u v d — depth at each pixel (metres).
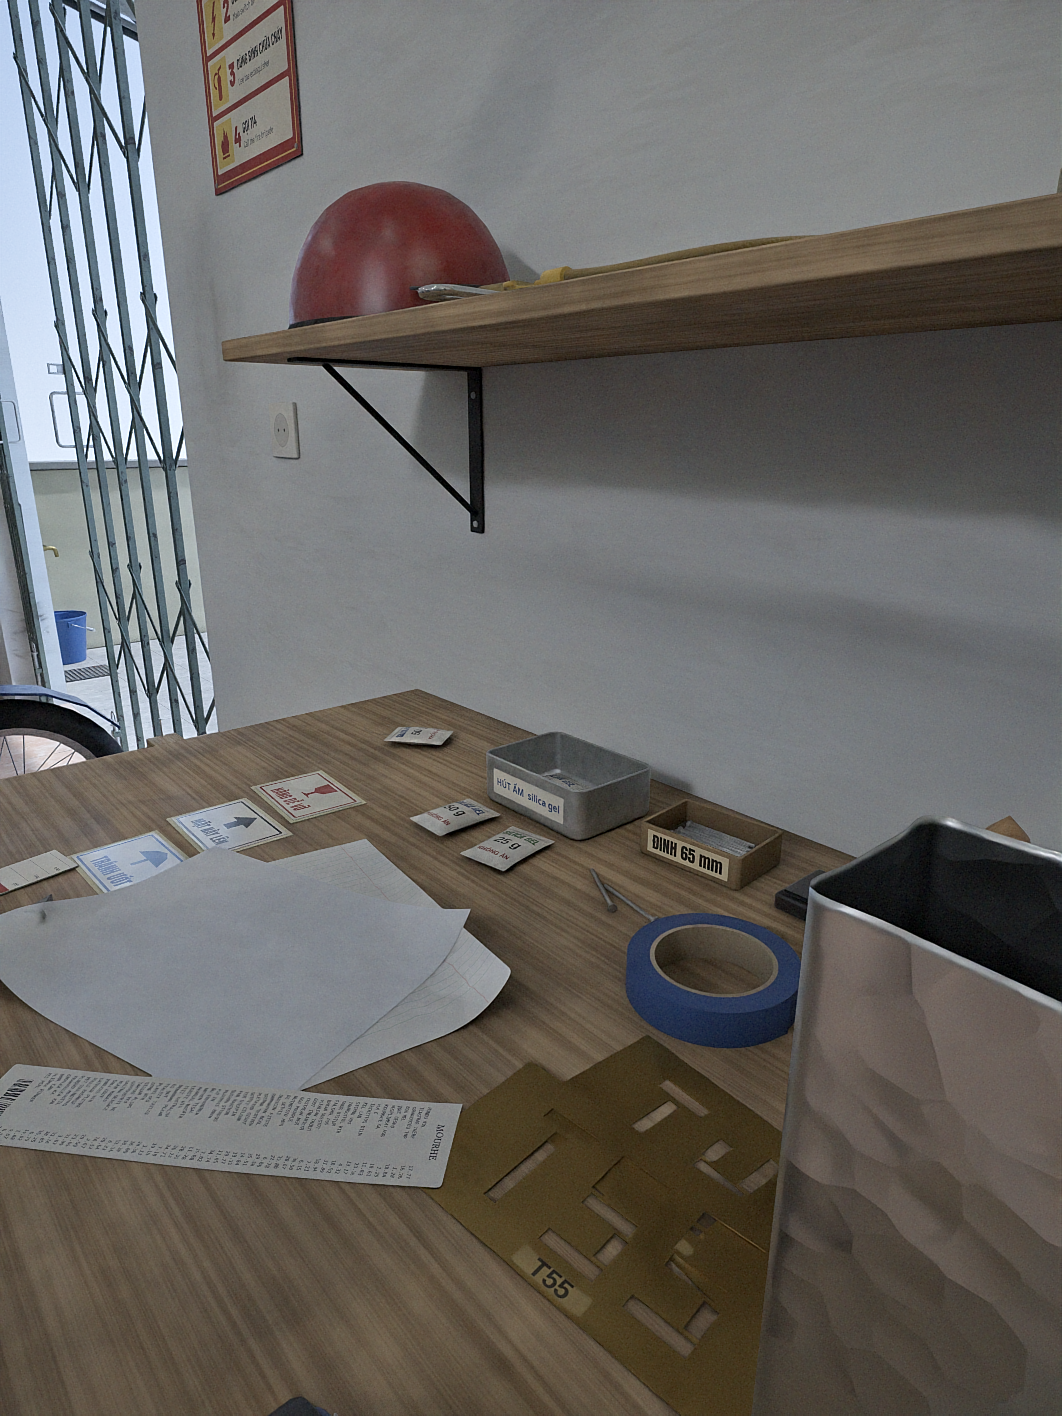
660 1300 0.370
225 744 1.024
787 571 0.756
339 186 1.149
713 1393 0.335
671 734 0.897
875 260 0.393
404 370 1.061
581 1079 0.497
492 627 1.089
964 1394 0.202
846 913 0.198
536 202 0.891
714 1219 0.410
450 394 1.060
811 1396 0.239
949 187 0.600
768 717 0.802
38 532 3.614
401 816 0.835
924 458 0.649
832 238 0.405
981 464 0.620
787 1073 0.503
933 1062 0.189
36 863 0.738
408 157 1.031
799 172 0.678
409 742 1.012
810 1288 0.231
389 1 1.001
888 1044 0.197
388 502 1.212
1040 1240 0.178
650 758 0.927
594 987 0.580
